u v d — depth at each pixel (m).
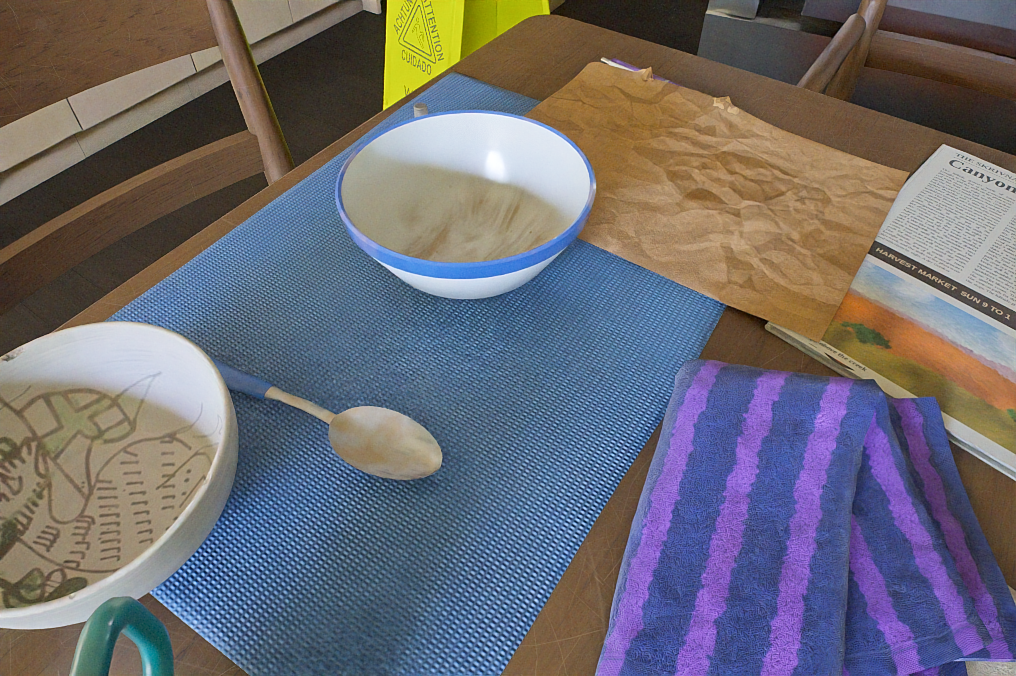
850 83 0.935
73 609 0.244
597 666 0.272
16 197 1.723
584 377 0.384
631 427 0.362
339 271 0.442
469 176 0.464
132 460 0.337
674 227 0.468
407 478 0.330
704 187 0.498
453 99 0.582
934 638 0.267
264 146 0.743
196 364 0.326
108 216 0.669
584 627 0.295
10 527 0.304
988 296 0.422
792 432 0.315
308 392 0.378
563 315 0.416
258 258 0.450
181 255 0.454
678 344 0.400
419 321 0.413
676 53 0.640
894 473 0.314
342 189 0.397
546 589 0.305
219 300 0.425
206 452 0.328
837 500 0.292
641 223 0.471
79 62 0.605
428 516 0.329
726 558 0.283
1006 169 0.520
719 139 0.541
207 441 0.330
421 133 0.448
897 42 0.892
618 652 0.268
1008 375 0.380
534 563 0.313
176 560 0.267
